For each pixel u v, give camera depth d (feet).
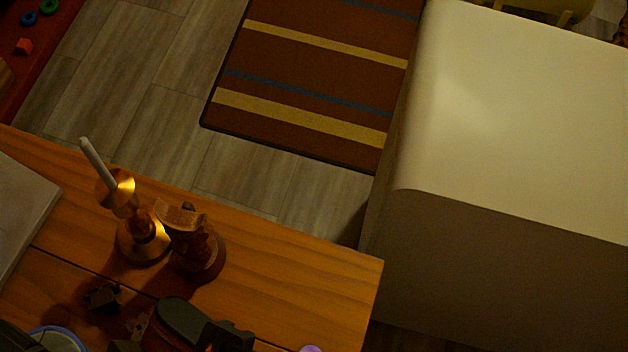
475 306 3.921
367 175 5.799
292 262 2.482
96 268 2.449
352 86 6.245
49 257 2.465
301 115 6.073
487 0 6.233
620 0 6.977
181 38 6.515
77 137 5.934
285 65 6.350
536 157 2.664
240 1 6.769
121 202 2.025
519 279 3.223
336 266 2.478
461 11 3.045
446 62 2.891
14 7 6.390
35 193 2.536
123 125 6.004
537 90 2.832
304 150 5.896
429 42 2.980
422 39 3.041
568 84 2.855
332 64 6.368
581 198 2.574
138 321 2.318
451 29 2.987
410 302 4.273
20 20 6.302
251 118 6.047
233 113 6.070
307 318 2.378
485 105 2.784
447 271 3.436
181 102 6.137
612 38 6.685
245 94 6.176
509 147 2.684
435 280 3.650
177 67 6.337
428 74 2.873
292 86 6.230
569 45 2.968
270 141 5.935
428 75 2.870
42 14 6.339
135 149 5.882
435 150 2.669
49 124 5.999
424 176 2.609
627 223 2.522
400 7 6.757
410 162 2.663
